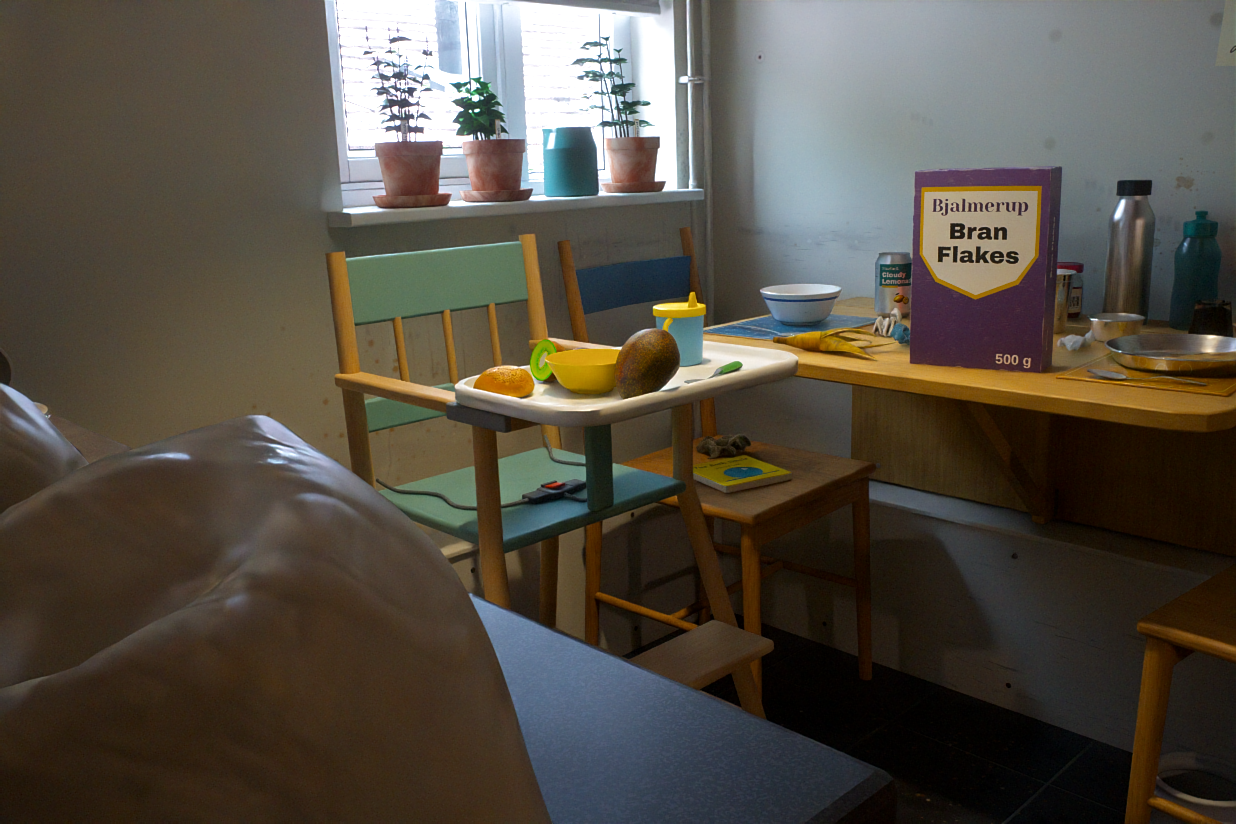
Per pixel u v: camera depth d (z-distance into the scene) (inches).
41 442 9.87
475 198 80.05
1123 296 70.73
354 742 8.00
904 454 88.53
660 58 94.55
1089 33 73.24
